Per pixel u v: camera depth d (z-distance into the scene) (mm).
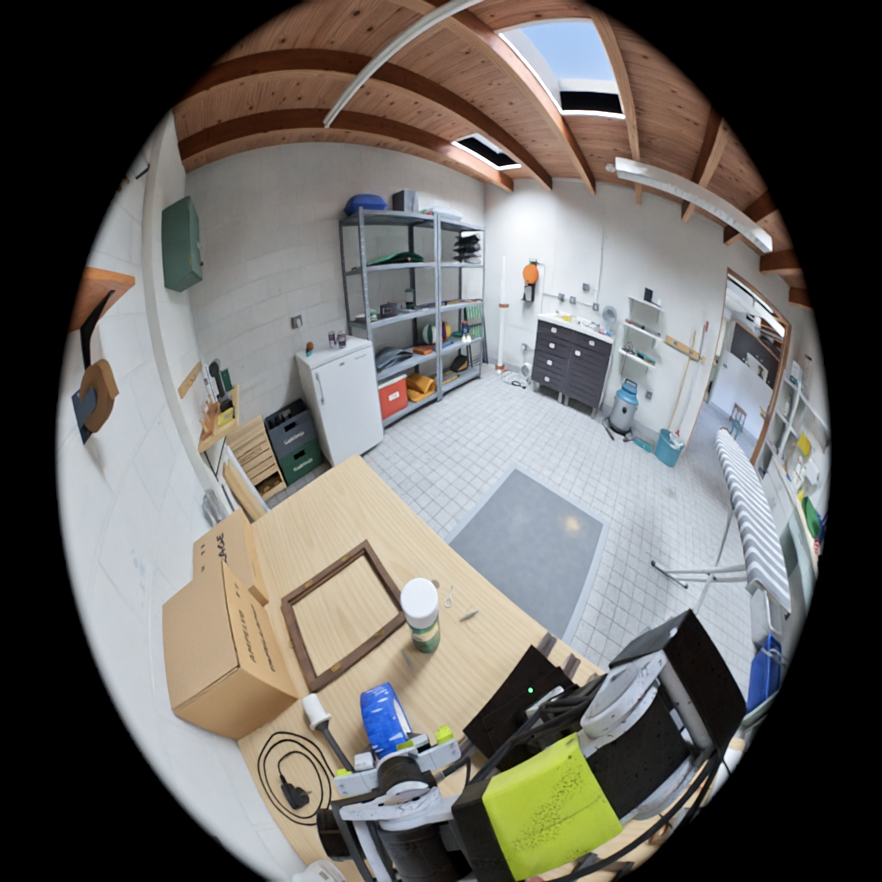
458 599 514
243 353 1439
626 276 1900
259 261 1256
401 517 694
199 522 574
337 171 1349
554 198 2070
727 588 773
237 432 1504
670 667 54
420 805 68
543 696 277
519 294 3056
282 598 464
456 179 2253
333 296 1895
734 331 2123
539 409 2770
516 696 324
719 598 766
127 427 204
